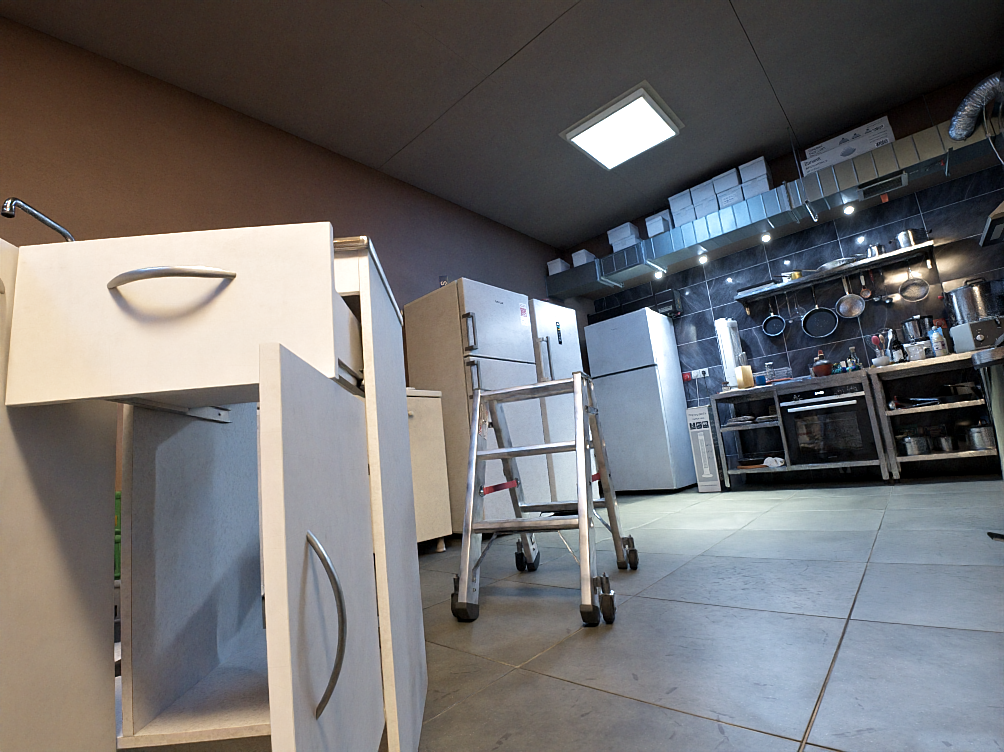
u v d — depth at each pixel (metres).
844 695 0.820
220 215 2.747
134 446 0.692
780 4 2.541
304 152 3.250
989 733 0.656
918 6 2.589
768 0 2.512
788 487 3.886
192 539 0.821
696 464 4.319
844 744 0.689
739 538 2.212
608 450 4.874
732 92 3.214
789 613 1.240
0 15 2.109
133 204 2.419
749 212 3.857
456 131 3.365
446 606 1.646
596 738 0.791
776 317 4.411
